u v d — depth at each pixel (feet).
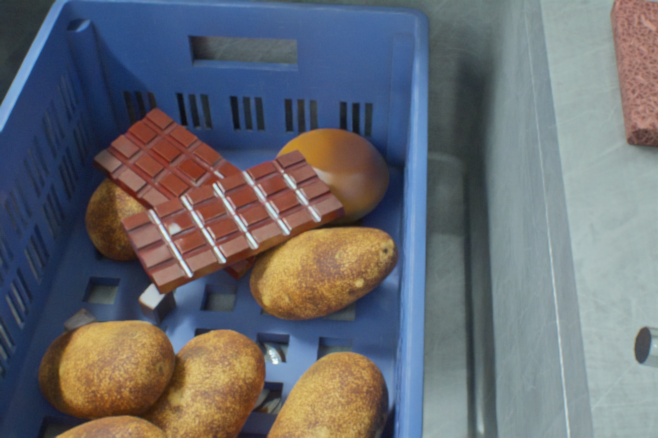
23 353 2.108
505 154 1.836
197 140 2.317
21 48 2.463
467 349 2.189
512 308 1.613
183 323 2.194
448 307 2.276
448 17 2.256
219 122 2.531
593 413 0.988
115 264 2.322
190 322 2.196
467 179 2.569
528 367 1.408
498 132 1.972
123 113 2.537
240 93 2.439
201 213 2.146
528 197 1.514
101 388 1.784
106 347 1.826
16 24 2.397
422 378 1.493
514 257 1.628
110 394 1.779
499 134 1.953
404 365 1.545
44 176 2.176
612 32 1.441
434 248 2.407
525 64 1.636
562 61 1.402
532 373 1.369
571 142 1.279
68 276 2.296
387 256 1.981
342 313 2.266
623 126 1.301
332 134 2.395
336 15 2.210
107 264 2.322
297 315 2.077
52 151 2.276
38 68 2.094
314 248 2.041
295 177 2.232
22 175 2.041
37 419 2.016
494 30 2.164
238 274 2.126
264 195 2.197
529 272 1.457
